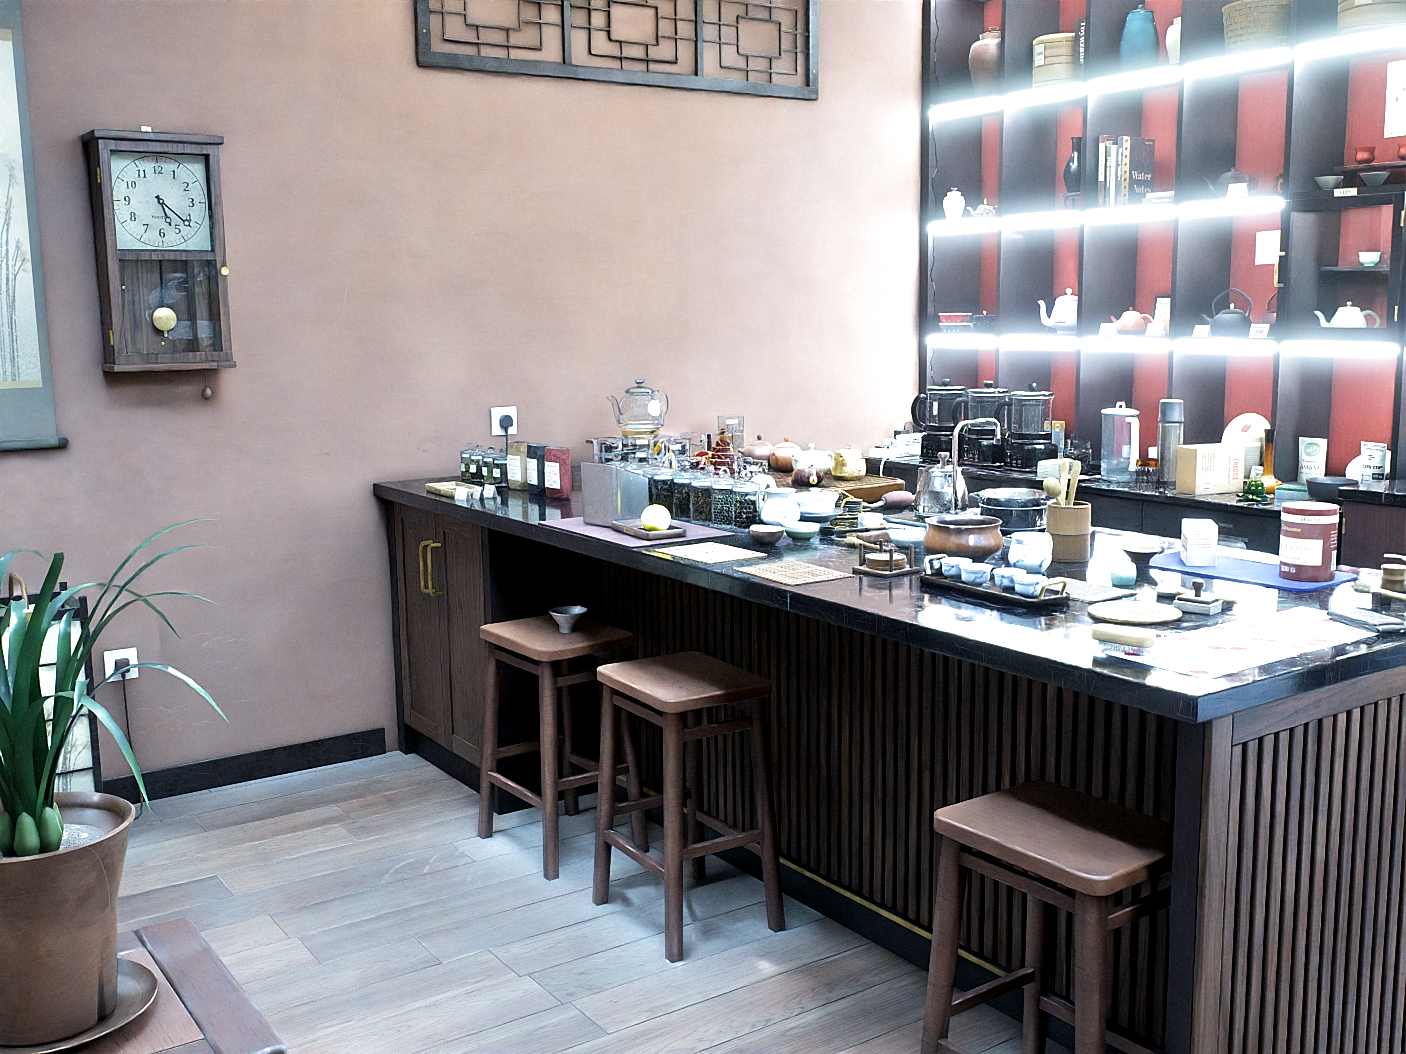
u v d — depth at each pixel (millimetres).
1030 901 2377
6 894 1071
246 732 4086
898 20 5143
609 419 4652
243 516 4005
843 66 5026
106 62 3660
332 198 4039
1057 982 2591
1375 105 4108
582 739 3917
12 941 1088
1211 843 1913
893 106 5179
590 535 3179
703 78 4673
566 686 3693
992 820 2184
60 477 3718
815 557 2889
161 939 1312
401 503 4044
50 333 3663
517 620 3612
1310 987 2107
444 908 3216
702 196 4753
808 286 5056
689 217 4734
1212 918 1936
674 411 4794
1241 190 4218
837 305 5143
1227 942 1969
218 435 3938
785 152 4927
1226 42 4238
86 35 3626
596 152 4505
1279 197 4092
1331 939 2125
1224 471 4164
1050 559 2648
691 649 3515
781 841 3269
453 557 3887
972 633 2215
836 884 3102
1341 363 4274
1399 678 2140
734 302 4881
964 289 5431
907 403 5397
